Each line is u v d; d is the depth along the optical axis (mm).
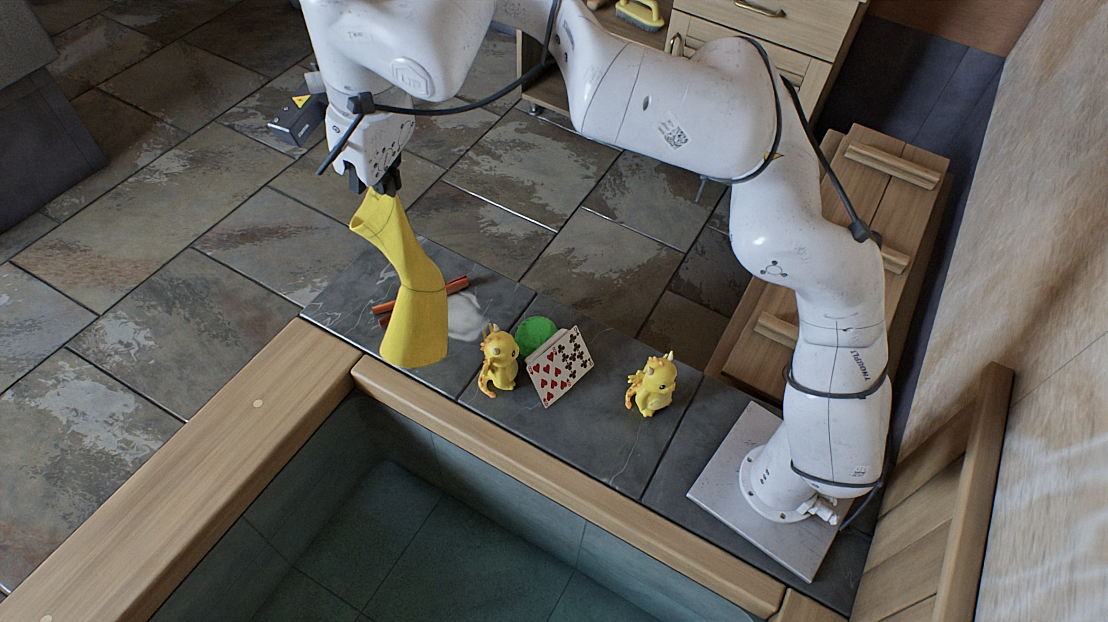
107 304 1765
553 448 1045
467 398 1087
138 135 2157
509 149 2233
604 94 528
